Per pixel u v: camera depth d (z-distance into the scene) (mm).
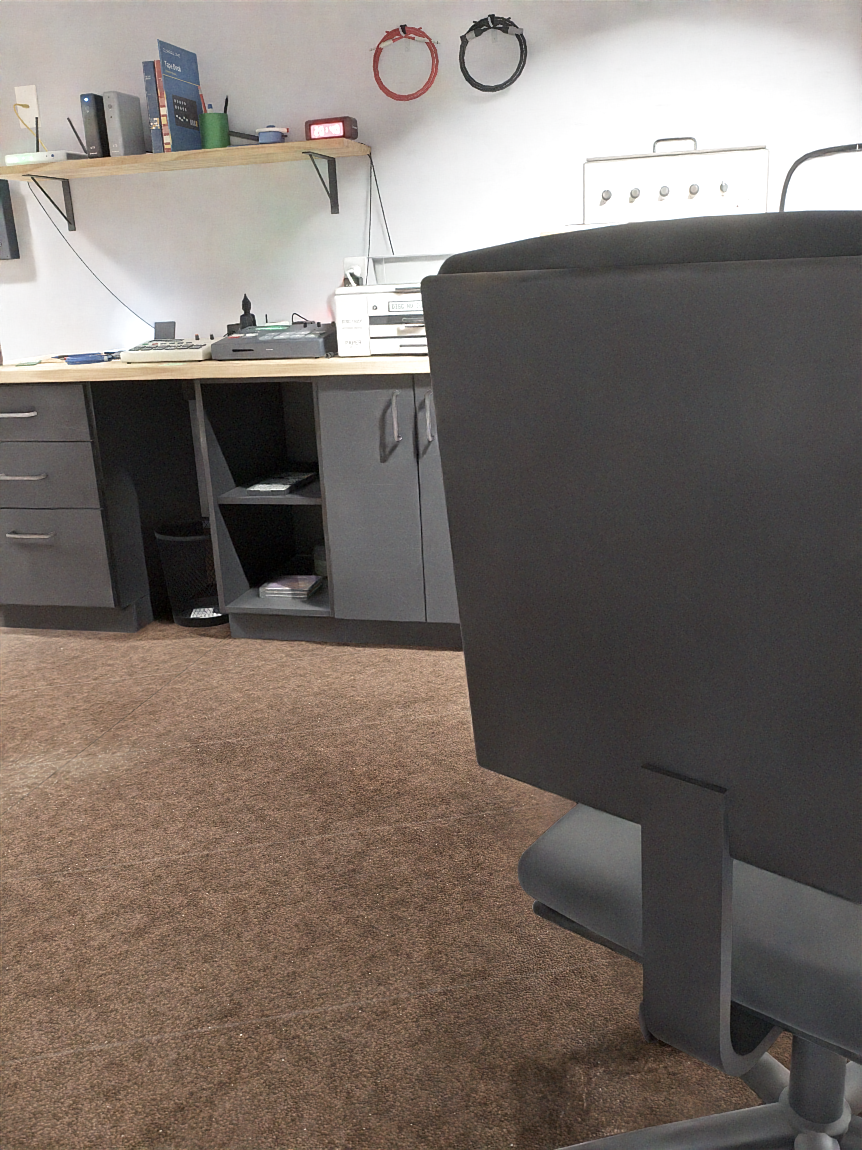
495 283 678
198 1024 1399
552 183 2812
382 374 2502
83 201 3157
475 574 784
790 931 829
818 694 622
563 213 2827
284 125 2943
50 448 2788
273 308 3108
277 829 1883
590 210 2395
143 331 3233
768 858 691
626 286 614
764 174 2285
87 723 2380
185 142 2880
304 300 3077
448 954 1517
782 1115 1049
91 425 2753
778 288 553
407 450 2542
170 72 2796
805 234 558
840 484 568
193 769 2130
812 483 579
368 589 2678
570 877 934
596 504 685
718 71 2636
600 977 1452
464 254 728
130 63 2999
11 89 3110
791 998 784
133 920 1635
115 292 3218
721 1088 1248
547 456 698
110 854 1828
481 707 832
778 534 604
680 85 2667
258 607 2801
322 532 3260
